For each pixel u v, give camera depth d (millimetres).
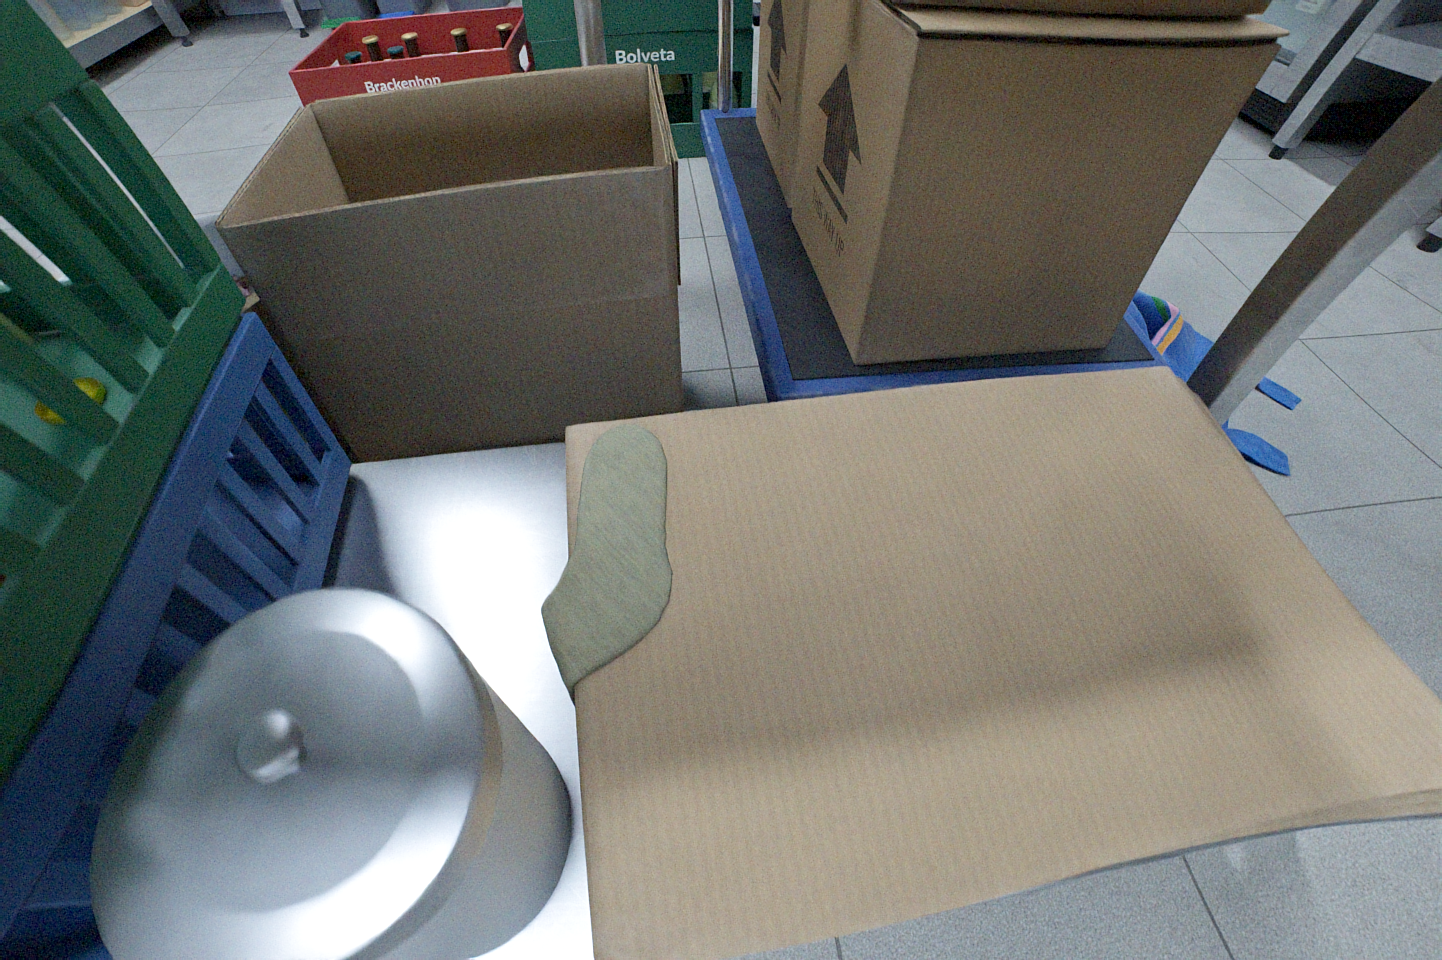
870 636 387
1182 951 462
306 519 430
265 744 199
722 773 339
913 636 387
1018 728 352
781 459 470
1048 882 302
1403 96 1344
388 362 511
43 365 232
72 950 305
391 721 226
